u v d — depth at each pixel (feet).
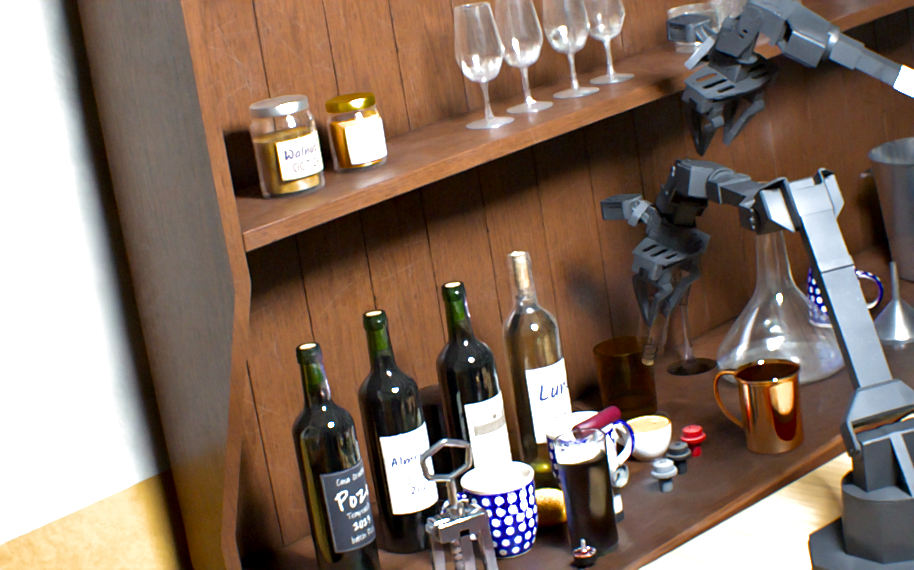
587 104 8.405
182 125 7.031
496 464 7.825
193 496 7.723
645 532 7.723
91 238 7.501
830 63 10.643
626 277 9.566
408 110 8.467
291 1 7.961
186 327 7.397
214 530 7.689
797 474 8.117
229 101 7.783
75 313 7.477
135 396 7.708
